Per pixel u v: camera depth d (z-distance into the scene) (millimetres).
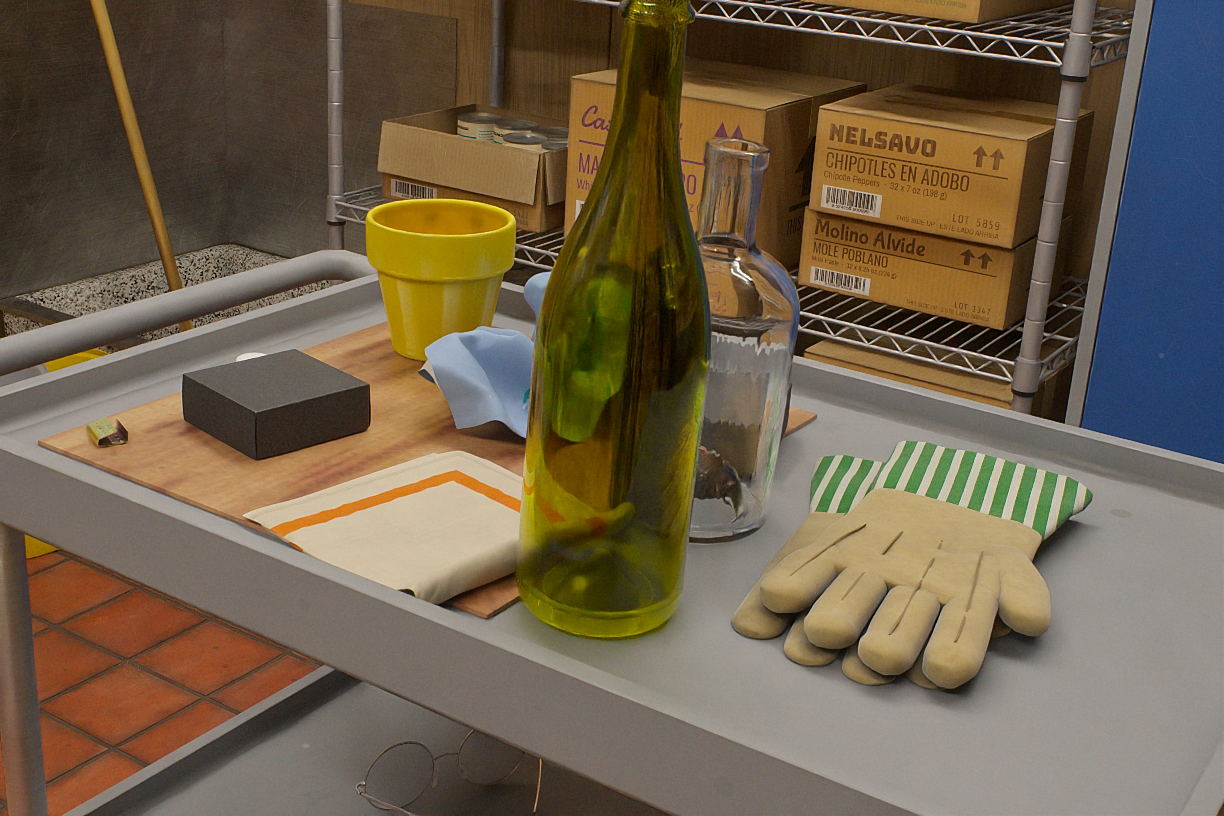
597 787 1193
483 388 956
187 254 3338
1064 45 1874
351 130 3158
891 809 610
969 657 721
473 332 1015
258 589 786
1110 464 983
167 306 1110
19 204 2968
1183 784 670
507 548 794
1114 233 1920
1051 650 773
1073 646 778
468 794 1175
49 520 870
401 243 1055
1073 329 2446
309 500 871
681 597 803
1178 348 1908
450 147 2500
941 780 663
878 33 2492
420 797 1169
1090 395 1985
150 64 3146
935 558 806
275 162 3300
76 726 2115
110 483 840
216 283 1152
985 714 714
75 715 2138
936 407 1039
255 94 3279
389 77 3067
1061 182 1922
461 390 960
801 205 2339
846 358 2248
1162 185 1866
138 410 989
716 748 650
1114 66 2305
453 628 717
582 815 1159
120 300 3174
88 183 3090
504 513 867
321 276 1235
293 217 3314
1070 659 765
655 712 663
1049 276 1965
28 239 3004
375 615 743
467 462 931
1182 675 757
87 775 2013
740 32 2625
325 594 759
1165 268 1890
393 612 736
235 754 1205
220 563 797
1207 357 1891
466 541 832
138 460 917
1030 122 2126
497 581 801
